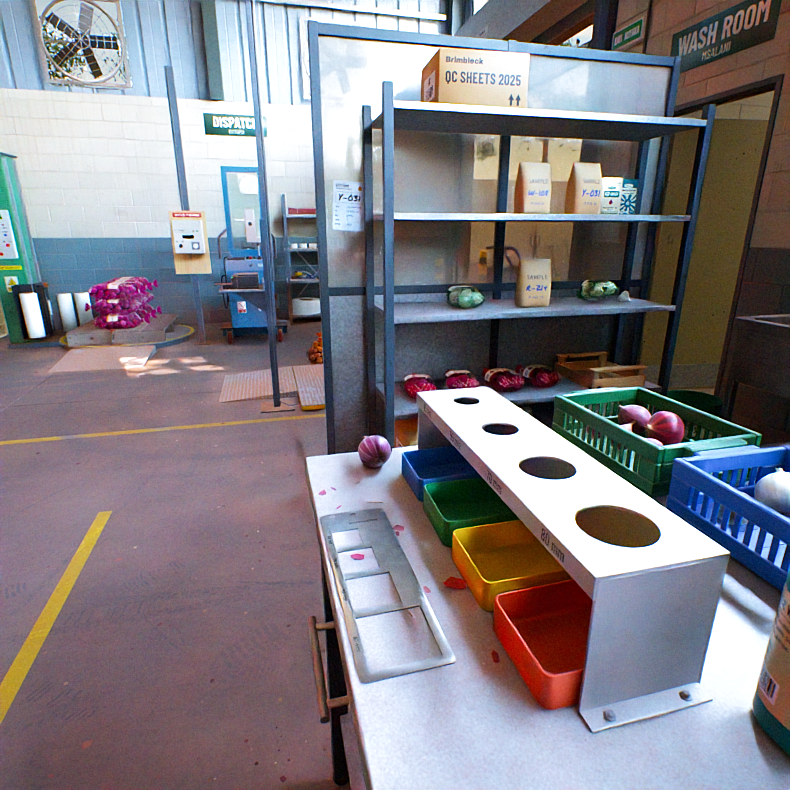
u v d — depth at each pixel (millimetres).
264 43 6712
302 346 5972
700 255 3987
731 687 512
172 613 1813
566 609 609
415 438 2359
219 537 2262
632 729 469
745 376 2427
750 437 878
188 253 5772
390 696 502
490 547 724
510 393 2418
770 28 2799
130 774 1277
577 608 612
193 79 6625
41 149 6336
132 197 6733
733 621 598
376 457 957
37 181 6423
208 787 1247
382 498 872
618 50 3890
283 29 6694
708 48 3183
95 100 6324
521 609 591
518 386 2420
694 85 3308
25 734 1378
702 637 495
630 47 3835
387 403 2174
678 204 3841
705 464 796
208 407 3919
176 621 1776
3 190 5415
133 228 6841
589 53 2365
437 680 520
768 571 648
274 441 3289
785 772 432
